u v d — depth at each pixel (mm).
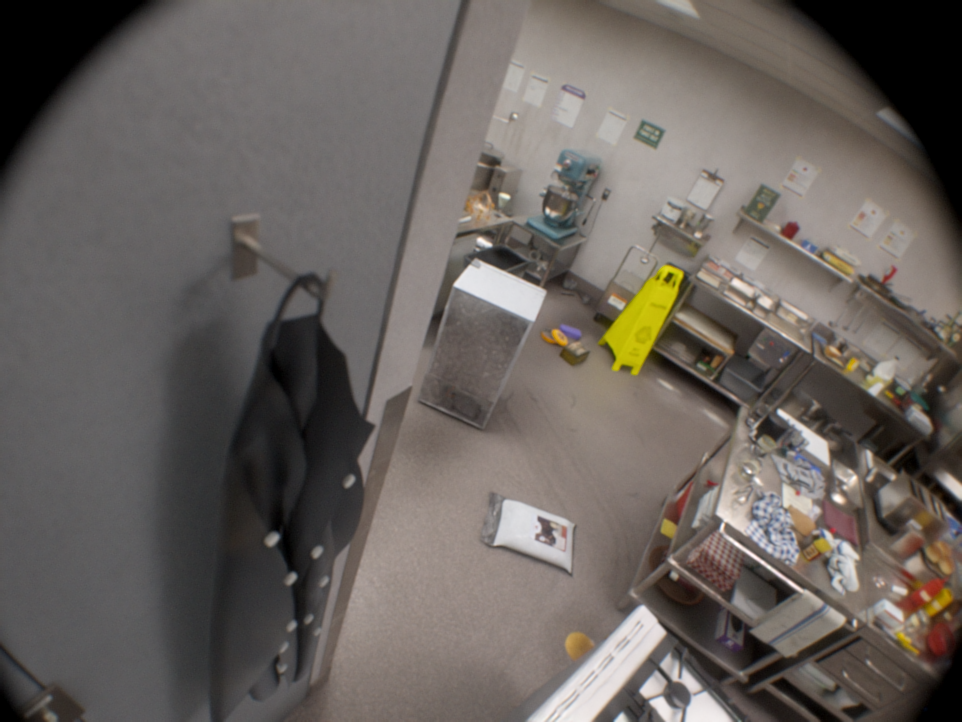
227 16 224
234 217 319
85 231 238
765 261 4123
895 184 3241
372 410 698
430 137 441
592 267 5075
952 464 3096
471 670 1937
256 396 355
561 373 3854
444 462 2734
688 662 1258
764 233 4023
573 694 1114
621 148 4362
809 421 4235
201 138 263
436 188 496
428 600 2103
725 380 4174
